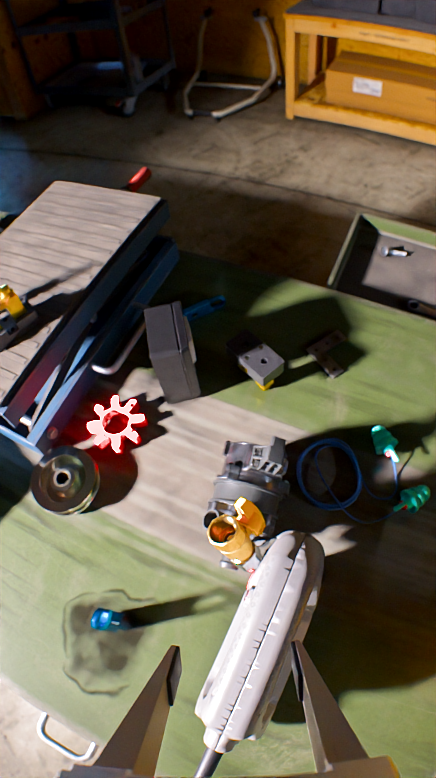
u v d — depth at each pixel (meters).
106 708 0.418
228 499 0.470
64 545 0.523
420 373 0.624
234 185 1.791
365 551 0.499
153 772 0.128
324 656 0.440
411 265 0.805
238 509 0.420
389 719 0.396
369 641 0.444
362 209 1.666
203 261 0.769
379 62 1.905
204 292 0.730
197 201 1.746
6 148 2.191
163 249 0.735
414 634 0.443
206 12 2.019
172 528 0.529
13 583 0.497
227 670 0.298
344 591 0.477
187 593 0.487
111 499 0.553
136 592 0.490
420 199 1.692
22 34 1.953
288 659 0.359
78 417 0.619
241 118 2.123
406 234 0.833
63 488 0.534
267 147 1.947
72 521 0.539
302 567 0.327
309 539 0.356
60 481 0.555
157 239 0.752
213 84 2.250
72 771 0.088
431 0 1.404
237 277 0.744
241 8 2.065
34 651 0.452
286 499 0.541
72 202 0.677
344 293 0.712
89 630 0.466
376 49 1.991
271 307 0.704
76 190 0.696
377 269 0.802
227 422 0.602
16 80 2.141
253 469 0.470
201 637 0.459
